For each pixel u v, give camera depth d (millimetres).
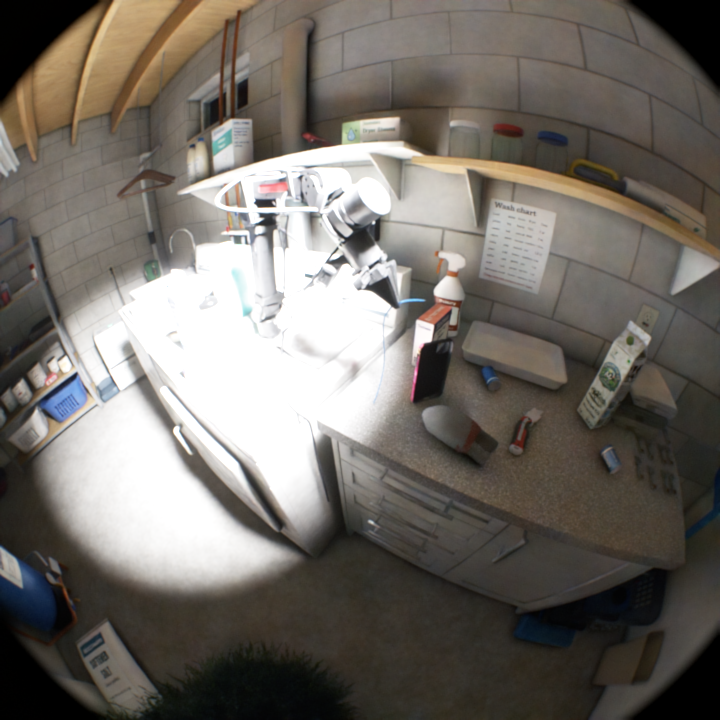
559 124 410
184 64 794
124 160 1321
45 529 649
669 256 389
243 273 856
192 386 615
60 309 1329
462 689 464
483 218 696
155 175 1225
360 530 959
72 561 608
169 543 950
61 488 954
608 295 574
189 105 1033
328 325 838
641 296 503
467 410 569
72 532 756
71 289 1383
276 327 771
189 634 593
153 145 1431
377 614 805
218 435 593
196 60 751
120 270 1780
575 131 395
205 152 935
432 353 530
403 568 980
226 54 680
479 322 830
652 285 465
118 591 623
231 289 835
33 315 1075
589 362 700
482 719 297
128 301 1960
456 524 550
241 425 522
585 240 548
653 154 275
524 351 758
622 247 484
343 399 600
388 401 595
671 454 378
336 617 791
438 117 581
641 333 365
